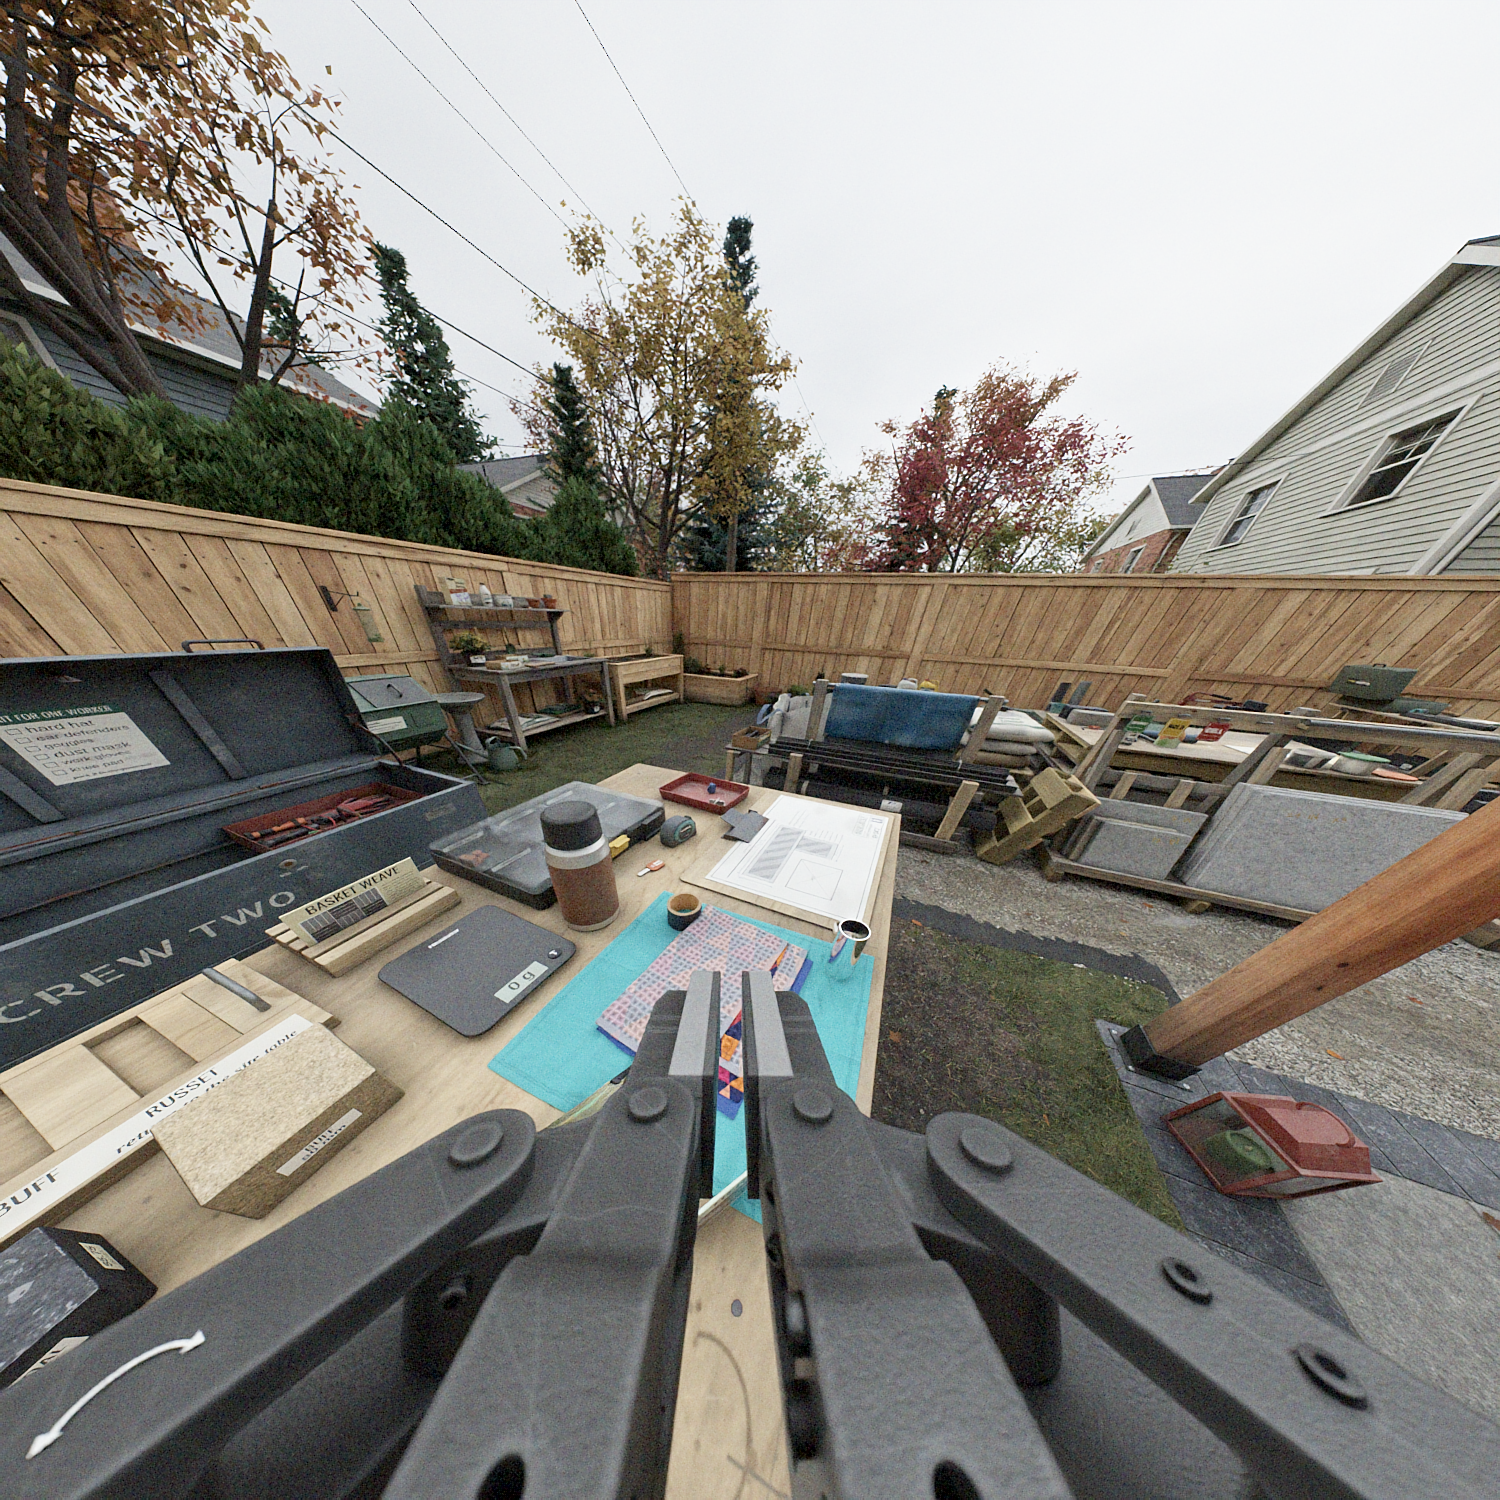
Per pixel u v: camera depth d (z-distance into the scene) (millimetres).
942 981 1331
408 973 501
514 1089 398
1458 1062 1148
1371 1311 715
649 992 491
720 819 938
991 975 1365
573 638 4043
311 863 1208
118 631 1730
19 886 1105
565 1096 393
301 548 2147
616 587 4373
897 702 2037
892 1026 1180
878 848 835
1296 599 3310
